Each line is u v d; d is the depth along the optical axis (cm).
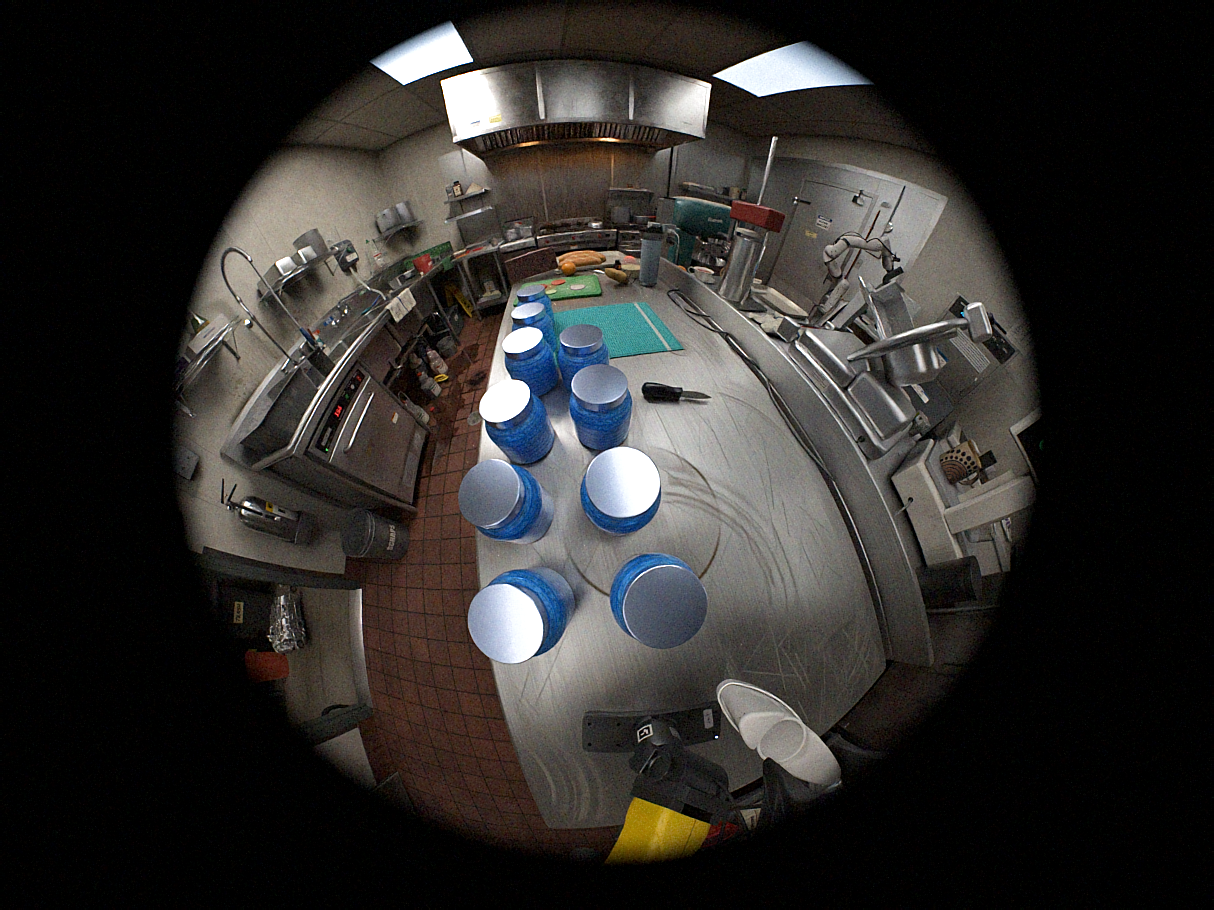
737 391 46.2
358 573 79.1
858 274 105.6
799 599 21.6
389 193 99.4
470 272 232.8
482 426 41.7
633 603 15.9
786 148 87.5
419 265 140.5
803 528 28.2
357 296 102.1
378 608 71.2
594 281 80.8
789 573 24.4
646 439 39.4
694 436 39.6
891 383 27.4
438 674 57.3
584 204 197.6
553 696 16.6
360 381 77.5
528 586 18.4
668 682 17.7
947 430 48.6
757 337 48.0
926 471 20.0
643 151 143.7
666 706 15.4
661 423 41.3
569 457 37.6
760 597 23.2
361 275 103.2
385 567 87.7
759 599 23.0
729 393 45.8
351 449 68.4
